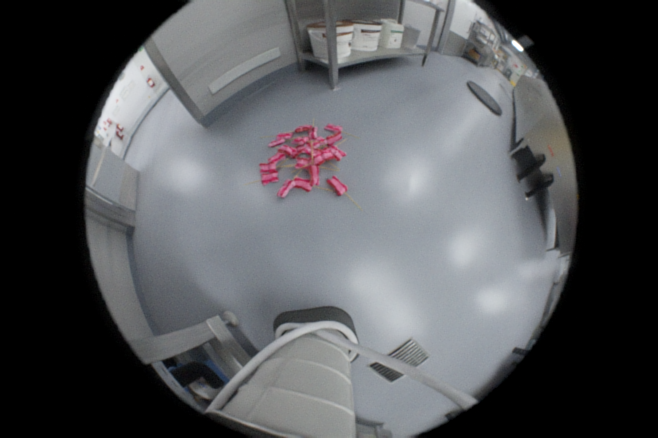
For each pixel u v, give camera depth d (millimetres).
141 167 930
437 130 769
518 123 632
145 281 537
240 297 560
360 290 561
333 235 629
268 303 554
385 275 572
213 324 375
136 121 1428
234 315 526
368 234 623
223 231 651
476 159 707
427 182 674
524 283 401
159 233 660
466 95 933
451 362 361
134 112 1154
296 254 613
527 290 363
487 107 908
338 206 661
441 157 712
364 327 511
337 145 747
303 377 177
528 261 448
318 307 542
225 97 807
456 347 398
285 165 712
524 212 570
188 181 753
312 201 672
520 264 466
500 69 2260
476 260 544
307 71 989
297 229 642
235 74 689
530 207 570
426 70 1033
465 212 621
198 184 738
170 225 673
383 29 650
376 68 991
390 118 794
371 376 412
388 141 745
